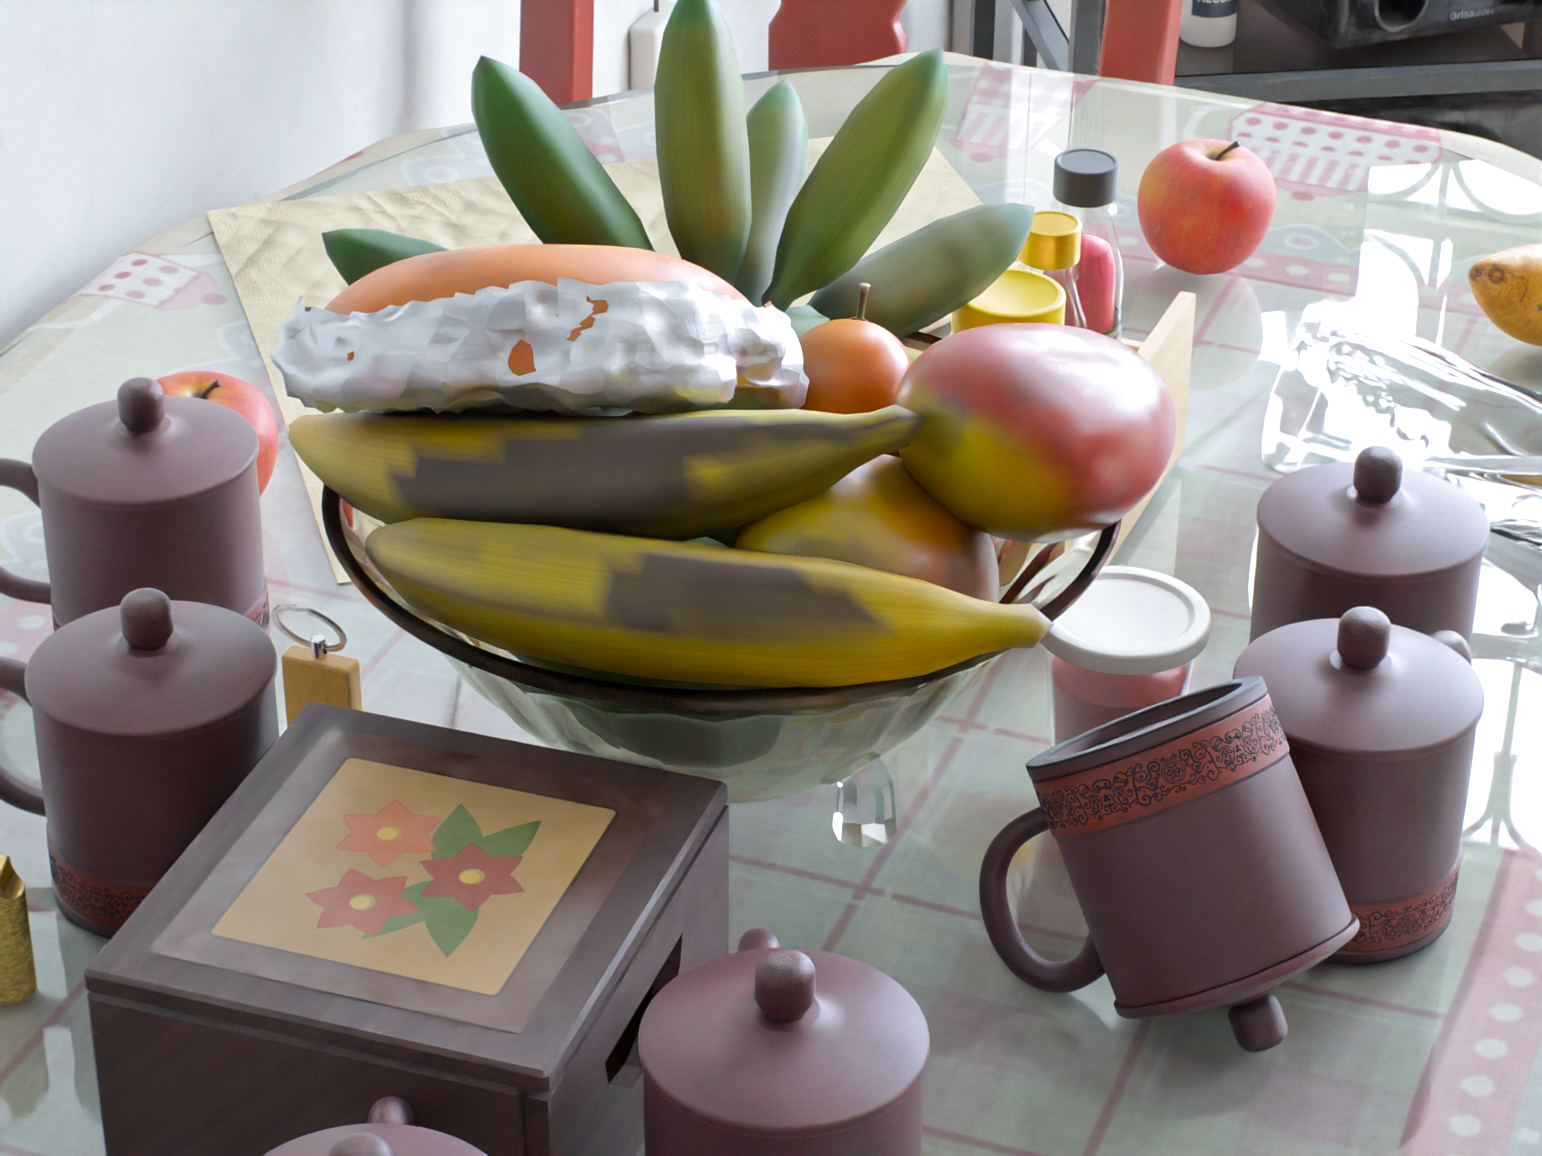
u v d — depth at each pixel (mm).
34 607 1432
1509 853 1291
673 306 1187
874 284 1332
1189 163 1671
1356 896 1208
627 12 2398
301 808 1142
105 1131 1098
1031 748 1349
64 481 1325
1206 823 1134
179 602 1249
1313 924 1143
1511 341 1656
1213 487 1530
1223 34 2751
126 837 1202
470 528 1168
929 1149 1142
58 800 1210
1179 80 2700
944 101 1314
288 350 1198
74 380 1601
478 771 1162
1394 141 1850
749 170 1308
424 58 2096
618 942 1081
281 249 1717
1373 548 1285
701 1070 1019
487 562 1155
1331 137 1855
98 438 1345
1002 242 1355
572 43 2079
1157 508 1513
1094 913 1161
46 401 1582
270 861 1116
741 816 1307
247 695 1197
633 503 1161
